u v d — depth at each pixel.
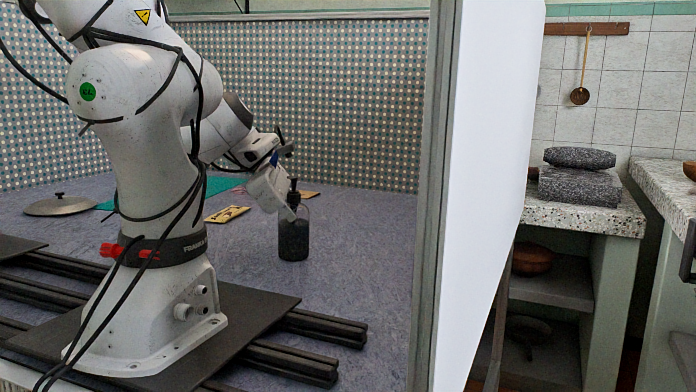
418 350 0.451
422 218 0.419
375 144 1.764
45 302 0.836
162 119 0.606
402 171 1.745
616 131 2.065
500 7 0.559
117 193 0.691
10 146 1.600
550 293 1.815
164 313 0.639
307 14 1.743
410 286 0.977
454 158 0.409
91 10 0.620
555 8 2.057
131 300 0.629
